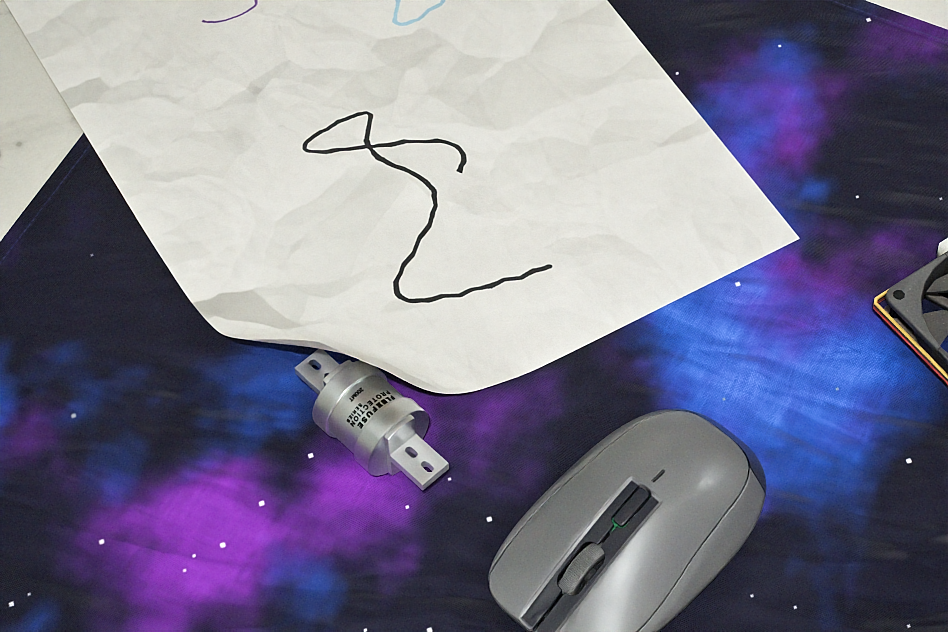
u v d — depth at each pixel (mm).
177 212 859
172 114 885
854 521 779
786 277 836
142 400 813
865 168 863
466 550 777
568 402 809
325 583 771
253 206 860
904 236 845
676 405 807
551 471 793
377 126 880
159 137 879
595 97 885
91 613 767
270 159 872
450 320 829
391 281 839
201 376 818
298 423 806
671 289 834
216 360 822
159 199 863
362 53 900
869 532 777
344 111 884
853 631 756
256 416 808
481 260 843
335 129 879
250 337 814
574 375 815
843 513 781
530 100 885
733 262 840
